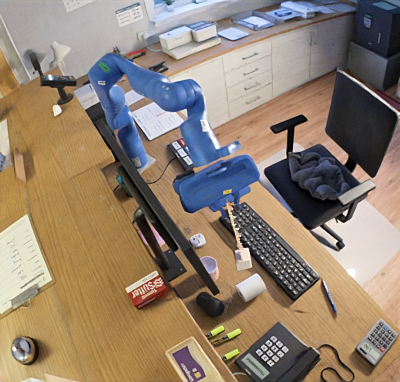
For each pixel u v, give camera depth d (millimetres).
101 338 680
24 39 1805
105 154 1082
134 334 678
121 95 1023
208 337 953
